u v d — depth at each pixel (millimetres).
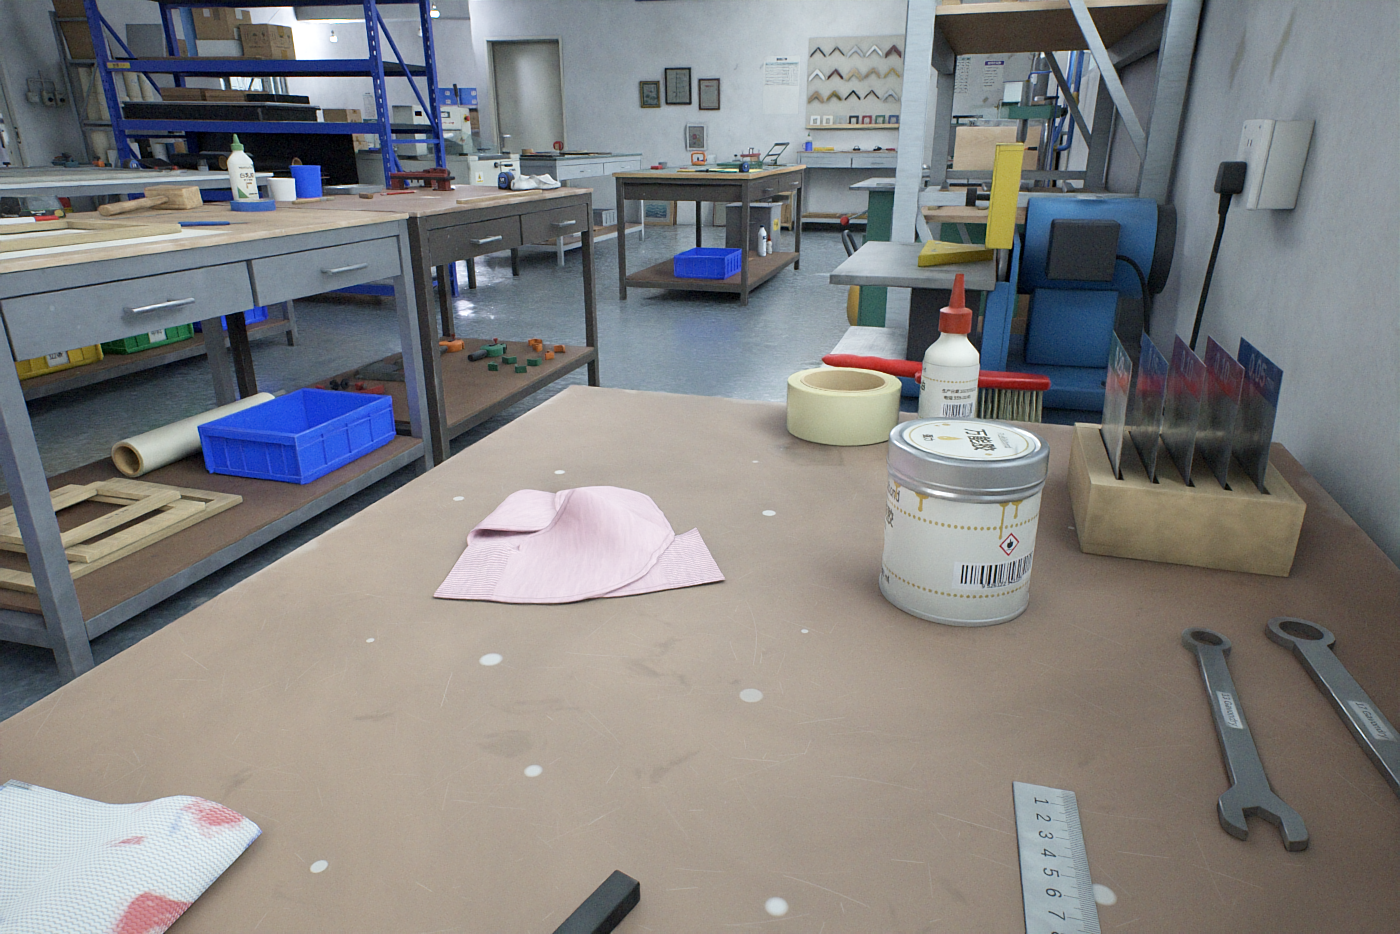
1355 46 828
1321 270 842
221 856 348
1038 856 356
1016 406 1139
